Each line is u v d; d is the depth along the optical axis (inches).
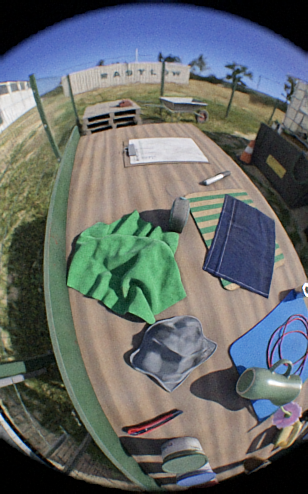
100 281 11.63
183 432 6.03
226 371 9.04
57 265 10.91
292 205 62.27
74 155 20.13
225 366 9.27
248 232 14.61
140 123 85.06
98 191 16.75
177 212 12.63
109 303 11.25
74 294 11.68
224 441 4.65
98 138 23.52
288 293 11.89
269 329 10.30
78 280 12.05
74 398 5.47
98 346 9.95
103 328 10.65
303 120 33.87
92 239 13.14
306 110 27.08
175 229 13.90
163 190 16.92
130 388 8.45
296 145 47.71
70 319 10.25
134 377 8.95
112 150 21.02
